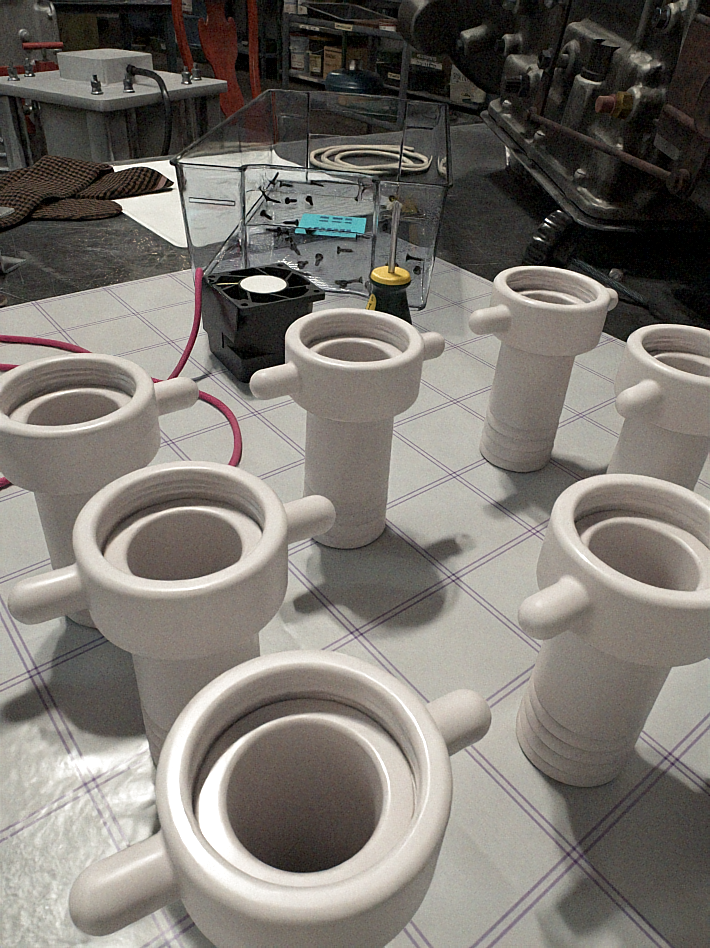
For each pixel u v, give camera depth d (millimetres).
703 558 205
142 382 248
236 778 149
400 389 279
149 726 225
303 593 309
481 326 333
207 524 212
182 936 198
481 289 606
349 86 3532
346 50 6722
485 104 5011
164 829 125
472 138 1137
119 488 200
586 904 211
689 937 205
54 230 671
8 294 546
